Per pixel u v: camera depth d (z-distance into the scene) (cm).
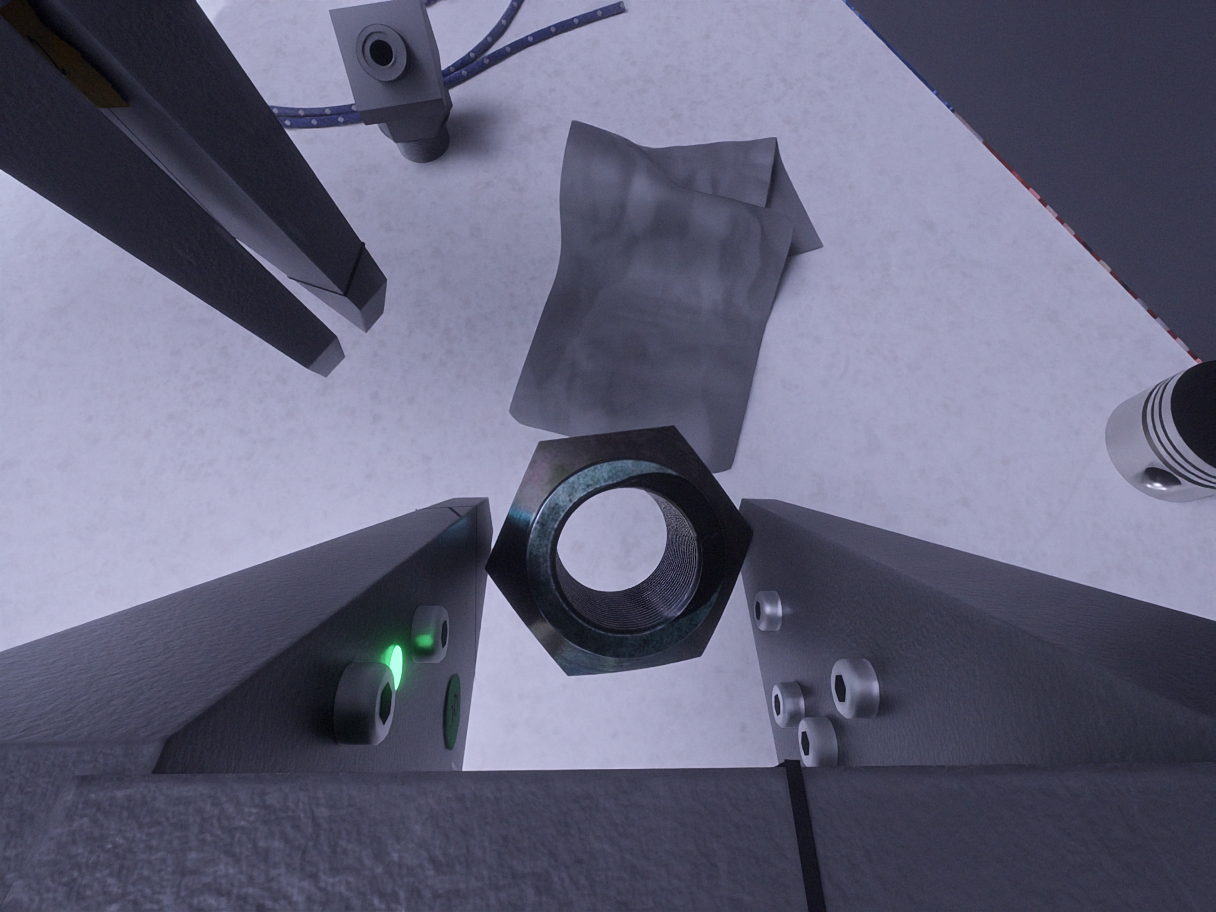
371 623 5.6
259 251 10.2
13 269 32.4
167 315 31.5
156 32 7.1
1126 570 26.8
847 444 28.7
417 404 29.8
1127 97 26.6
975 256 31.4
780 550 10.0
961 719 5.2
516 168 33.5
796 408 29.3
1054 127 29.8
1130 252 29.7
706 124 34.1
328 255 9.1
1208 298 27.8
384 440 29.3
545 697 25.9
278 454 29.2
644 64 35.4
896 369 29.7
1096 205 29.9
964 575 6.2
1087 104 28.0
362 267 9.5
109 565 27.9
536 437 29.2
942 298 30.7
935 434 28.8
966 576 6.1
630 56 35.6
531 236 32.3
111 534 28.3
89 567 27.9
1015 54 29.6
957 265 31.2
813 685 8.5
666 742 25.3
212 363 30.6
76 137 6.9
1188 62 24.2
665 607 11.0
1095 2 25.8
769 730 25.4
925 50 33.6
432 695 7.8
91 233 33.0
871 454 28.6
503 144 34.0
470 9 36.9
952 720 5.3
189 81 7.5
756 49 35.5
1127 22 25.2
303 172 8.6
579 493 10.3
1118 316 30.3
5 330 31.4
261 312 8.7
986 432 28.7
